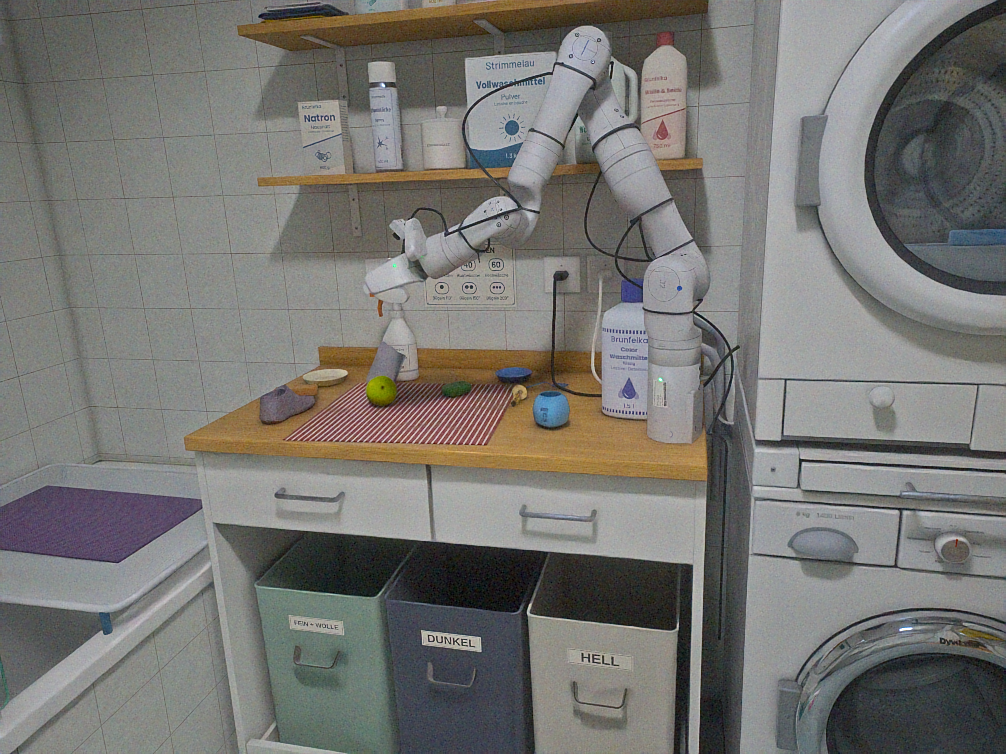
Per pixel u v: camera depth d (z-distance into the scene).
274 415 1.502
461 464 1.323
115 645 1.349
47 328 2.079
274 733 1.761
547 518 1.300
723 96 1.584
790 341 1.124
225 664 1.683
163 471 2.006
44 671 1.943
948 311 1.019
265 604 1.636
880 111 0.986
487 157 1.573
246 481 1.481
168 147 1.938
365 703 1.645
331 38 1.649
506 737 1.575
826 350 1.115
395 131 1.641
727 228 1.652
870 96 0.974
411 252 1.290
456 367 1.889
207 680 1.622
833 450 1.167
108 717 1.350
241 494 1.492
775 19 1.079
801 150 1.025
